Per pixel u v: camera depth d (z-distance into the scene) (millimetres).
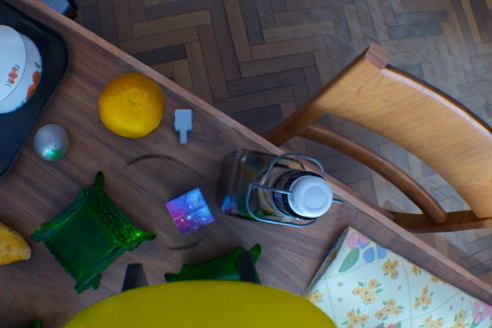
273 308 74
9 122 416
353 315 481
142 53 1177
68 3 1063
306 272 477
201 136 459
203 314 69
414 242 505
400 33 1334
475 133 443
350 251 463
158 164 450
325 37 1282
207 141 461
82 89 436
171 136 453
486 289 528
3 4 410
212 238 459
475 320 499
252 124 1232
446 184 1351
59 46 427
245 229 466
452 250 1351
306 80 1266
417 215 764
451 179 559
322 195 203
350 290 469
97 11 1153
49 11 429
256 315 71
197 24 1209
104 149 440
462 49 1383
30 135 423
